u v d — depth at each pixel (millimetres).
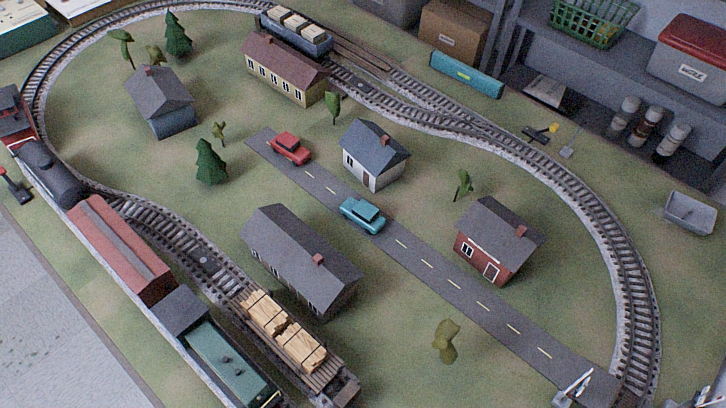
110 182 939
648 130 2029
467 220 806
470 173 983
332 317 787
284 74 1050
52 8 1260
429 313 797
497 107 1106
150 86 971
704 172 2040
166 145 1002
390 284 826
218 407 698
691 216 931
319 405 700
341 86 1123
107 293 798
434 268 846
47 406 1526
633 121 2217
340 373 726
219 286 804
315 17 1299
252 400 626
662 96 2081
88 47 1192
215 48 1204
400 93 1123
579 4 2093
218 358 655
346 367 739
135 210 891
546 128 1020
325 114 1073
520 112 1098
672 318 804
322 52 1129
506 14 2368
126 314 778
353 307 799
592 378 732
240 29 1256
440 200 939
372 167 892
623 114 2037
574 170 998
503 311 801
